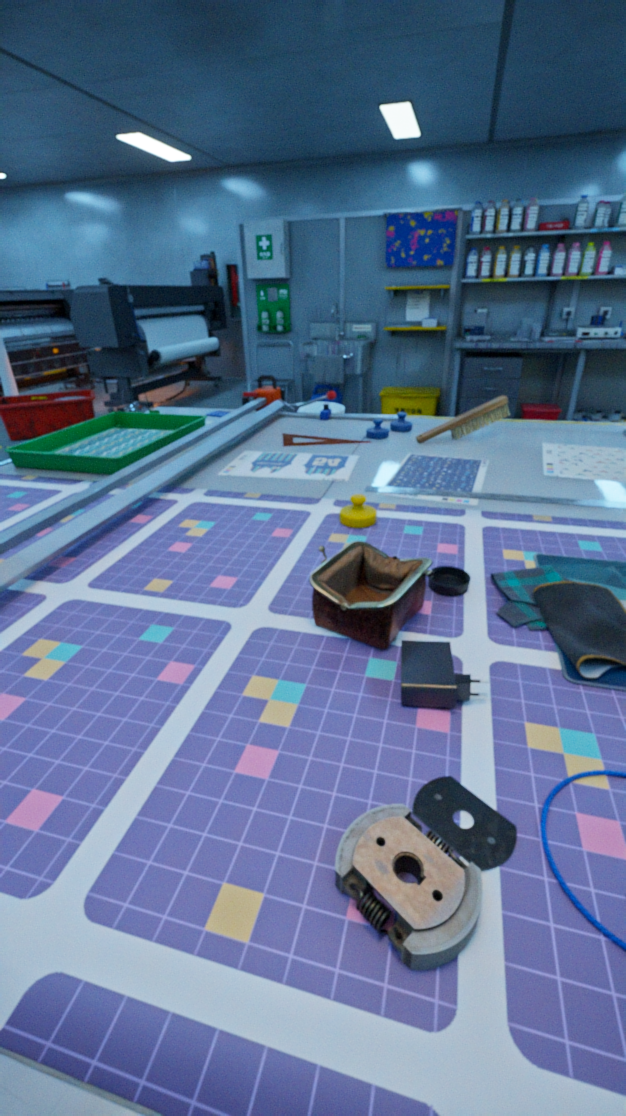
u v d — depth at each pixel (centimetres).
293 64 394.0
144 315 595.1
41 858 40.4
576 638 62.6
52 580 80.0
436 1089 28.2
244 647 63.8
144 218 768.2
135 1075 29.0
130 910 36.8
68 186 776.1
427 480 117.7
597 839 40.7
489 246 433.5
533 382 471.9
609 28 351.0
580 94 471.6
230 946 34.6
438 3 314.7
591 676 56.6
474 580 77.1
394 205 677.9
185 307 678.4
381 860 37.2
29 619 70.5
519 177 630.7
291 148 624.5
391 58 388.0
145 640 65.6
